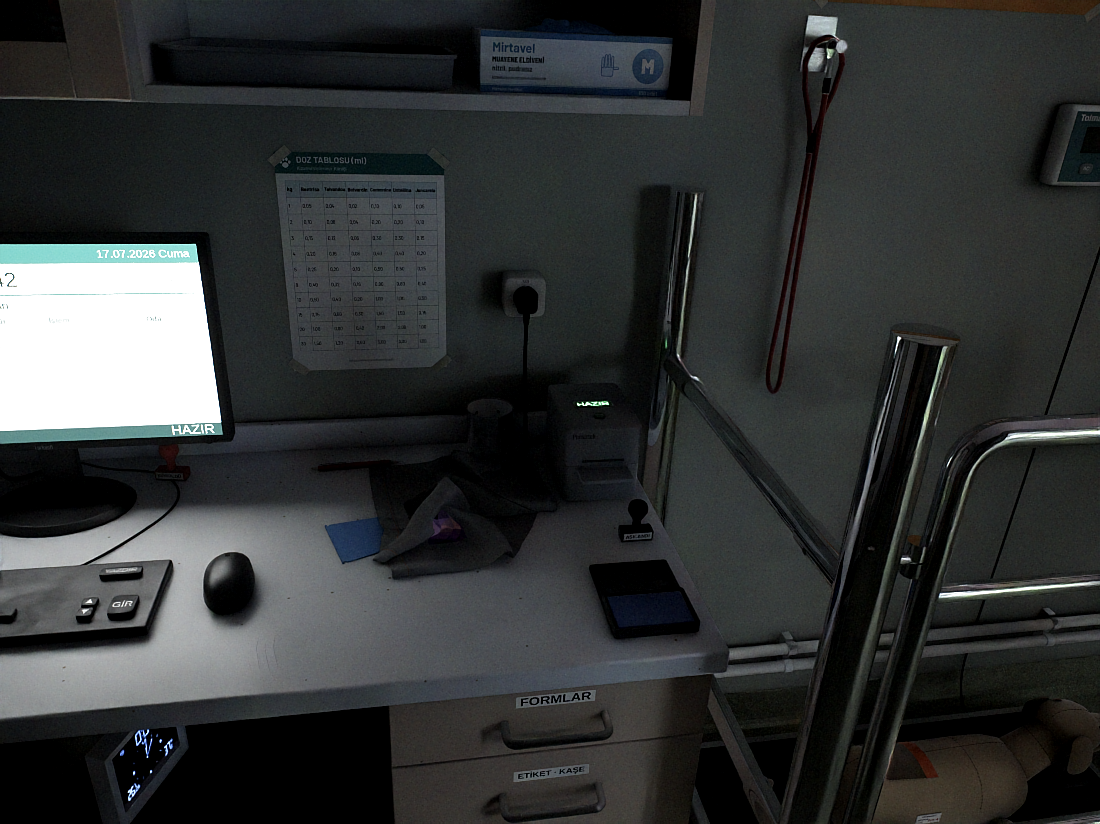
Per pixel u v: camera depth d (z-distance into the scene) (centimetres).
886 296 152.6
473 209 132.6
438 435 145.6
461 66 121.5
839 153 139.3
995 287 155.9
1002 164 145.4
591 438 125.9
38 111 116.2
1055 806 170.0
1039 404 169.6
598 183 134.4
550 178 132.7
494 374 145.5
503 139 128.8
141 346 114.3
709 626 105.7
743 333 150.7
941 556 84.8
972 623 193.9
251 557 114.5
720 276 145.1
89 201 122.3
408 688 95.2
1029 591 89.9
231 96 93.4
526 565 115.6
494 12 119.2
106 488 126.4
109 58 88.1
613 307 144.1
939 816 155.8
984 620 194.2
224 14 113.4
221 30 114.2
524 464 140.0
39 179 119.9
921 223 147.5
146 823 103.0
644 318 146.0
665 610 105.9
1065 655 204.6
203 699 91.2
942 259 151.4
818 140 132.0
